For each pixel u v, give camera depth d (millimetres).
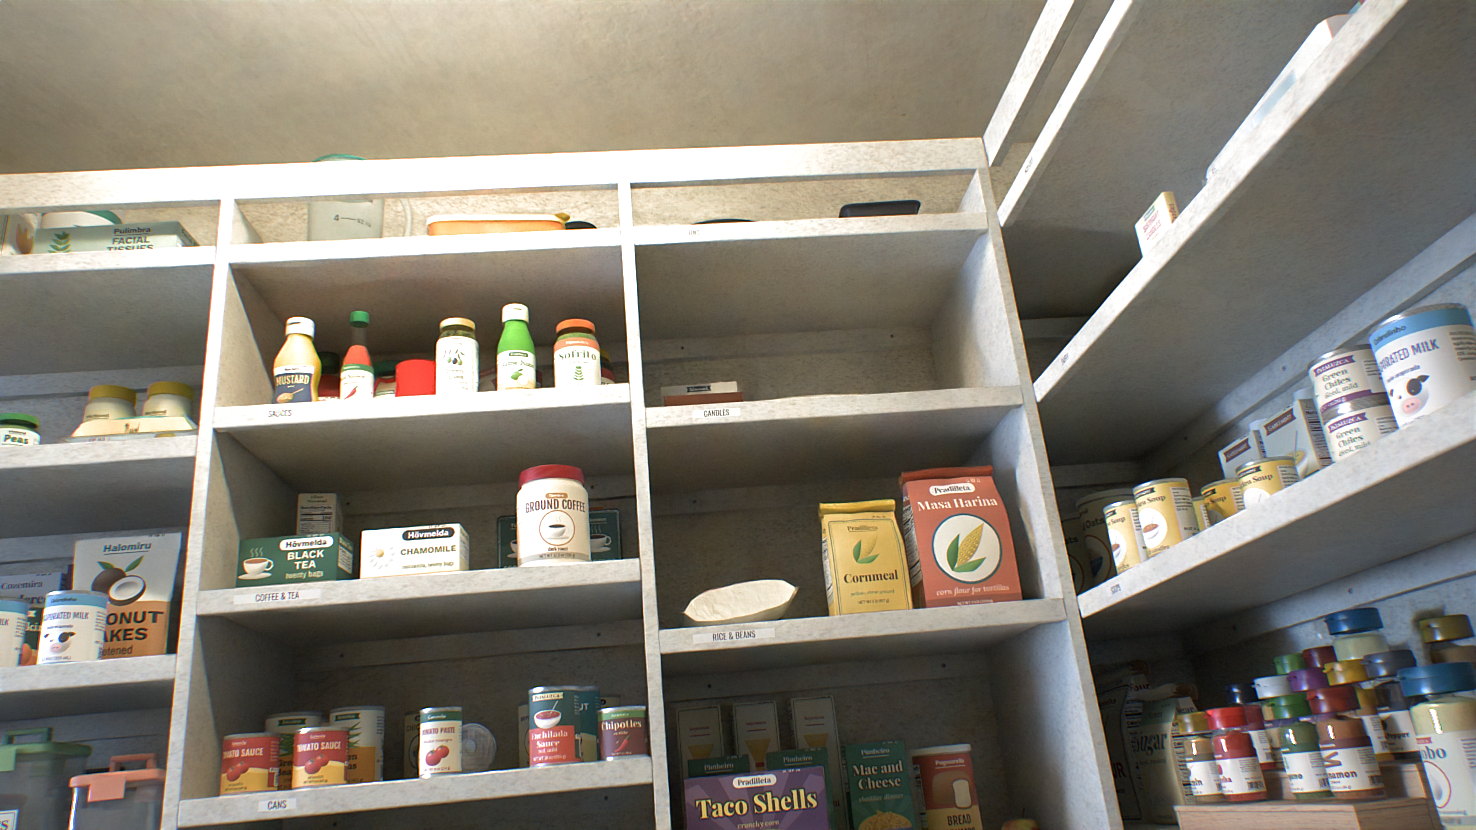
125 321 1706
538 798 1662
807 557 1853
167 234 1622
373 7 1674
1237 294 1281
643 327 1906
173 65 1756
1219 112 1436
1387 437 827
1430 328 841
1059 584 1458
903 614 1424
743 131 2074
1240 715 1236
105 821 1627
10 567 1754
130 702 1583
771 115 2034
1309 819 1050
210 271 1584
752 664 1686
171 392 1704
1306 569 1300
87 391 1851
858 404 1530
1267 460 1247
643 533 1441
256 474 1606
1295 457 1333
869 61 1910
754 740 1634
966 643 1685
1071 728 1448
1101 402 1613
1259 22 1267
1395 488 924
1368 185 1059
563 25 1752
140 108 1848
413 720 1596
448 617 1603
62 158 1958
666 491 1848
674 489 1841
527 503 1497
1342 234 1156
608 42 1800
